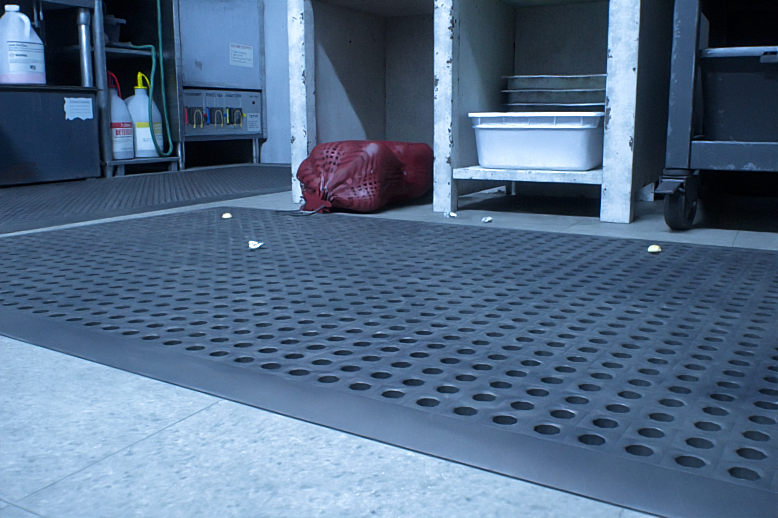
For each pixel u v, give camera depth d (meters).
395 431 0.490
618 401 0.528
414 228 1.379
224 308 0.798
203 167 3.364
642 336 0.692
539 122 1.571
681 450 0.449
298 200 1.863
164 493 0.418
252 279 0.948
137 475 0.440
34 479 0.434
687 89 1.308
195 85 3.170
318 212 1.695
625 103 1.448
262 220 1.500
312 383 0.571
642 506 0.396
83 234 1.340
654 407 0.519
